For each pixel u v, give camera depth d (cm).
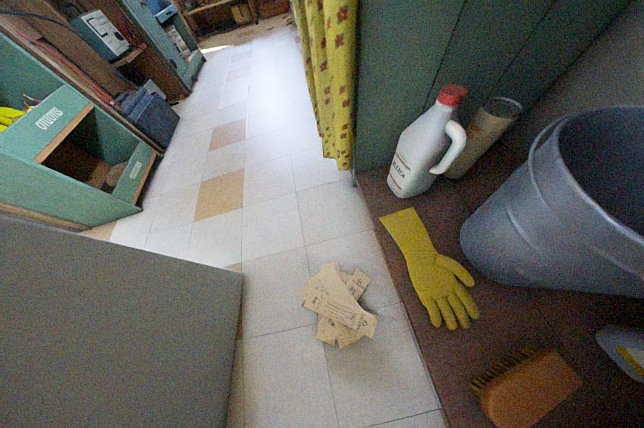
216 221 59.2
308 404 33.7
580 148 23.4
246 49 149.5
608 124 20.2
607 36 28.0
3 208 48.5
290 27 163.7
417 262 36.2
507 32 24.9
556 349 26.9
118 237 63.2
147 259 23.9
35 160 41.6
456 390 26.7
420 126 29.4
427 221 41.1
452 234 38.8
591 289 19.0
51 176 44.8
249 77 115.5
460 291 31.8
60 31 63.2
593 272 16.6
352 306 36.5
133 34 79.2
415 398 31.8
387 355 35.8
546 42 27.2
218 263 51.6
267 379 36.6
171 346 25.5
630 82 27.2
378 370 34.8
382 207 44.6
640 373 22.4
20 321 13.0
